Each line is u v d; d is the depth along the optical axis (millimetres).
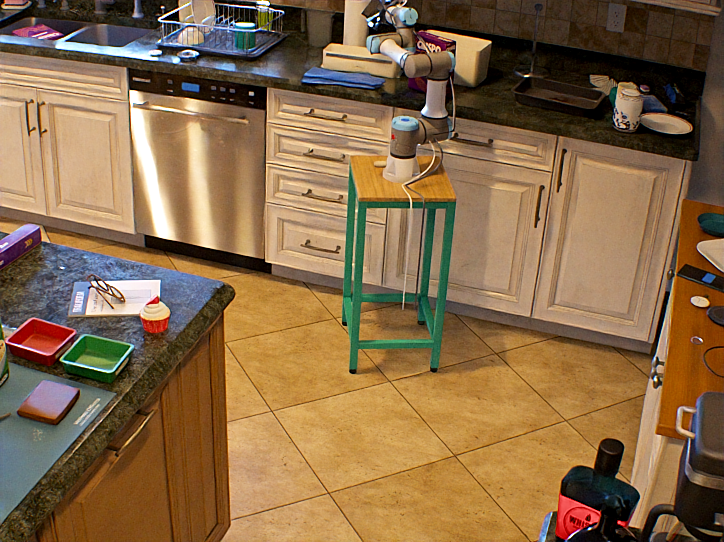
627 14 3844
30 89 4177
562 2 3910
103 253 4397
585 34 3940
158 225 4281
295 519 3031
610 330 3822
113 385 2067
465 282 3937
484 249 3838
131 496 2173
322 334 3927
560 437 3430
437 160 3651
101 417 1973
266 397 3560
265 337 3890
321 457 3292
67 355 2094
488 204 3747
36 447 1873
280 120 3867
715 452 1405
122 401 2031
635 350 3908
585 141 3512
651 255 3622
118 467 2085
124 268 2487
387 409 3534
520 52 4054
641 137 3435
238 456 3274
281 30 4186
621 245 3646
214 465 2665
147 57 3933
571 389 3678
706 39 3781
